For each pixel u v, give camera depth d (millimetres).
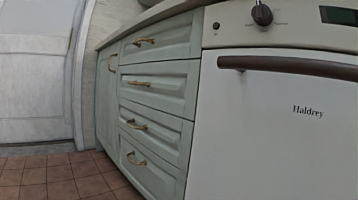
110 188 683
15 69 667
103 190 649
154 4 1194
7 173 361
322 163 139
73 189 567
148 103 464
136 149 551
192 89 337
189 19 340
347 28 102
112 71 669
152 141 455
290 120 185
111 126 736
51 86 975
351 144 107
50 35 868
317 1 129
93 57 1019
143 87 492
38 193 403
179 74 368
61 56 1004
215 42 275
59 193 489
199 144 311
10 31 540
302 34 161
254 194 216
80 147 1002
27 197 329
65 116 1101
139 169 532
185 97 353
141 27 500
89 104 1053
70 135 1148
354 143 103
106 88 792
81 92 990
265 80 215
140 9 1237
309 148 159
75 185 605
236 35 243
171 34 390
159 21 428
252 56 176
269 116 210
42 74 890
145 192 514
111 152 773
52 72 964
